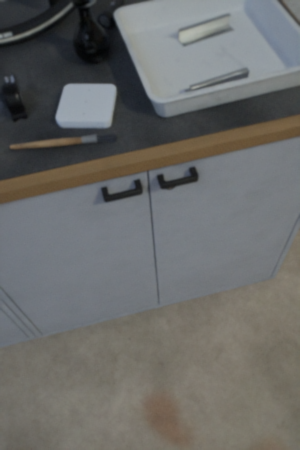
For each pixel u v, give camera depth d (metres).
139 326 1.435
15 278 1.021
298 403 1.272
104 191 0.801
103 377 1.349
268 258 1.294
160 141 0.761
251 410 1.269
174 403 1.294
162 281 1.246
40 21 0.924
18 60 0.921
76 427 1.273
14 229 0.854
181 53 0.893
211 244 1.122
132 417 1.279
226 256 1.208
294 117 0.779
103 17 0.935
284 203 1.033
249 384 1.310
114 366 1.366
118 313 1.374
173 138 0.763
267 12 0.907
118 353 1.389
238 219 1.044
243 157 0.839
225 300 1.467
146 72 0.865
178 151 0.751
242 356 1.359
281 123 0.773
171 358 1.369
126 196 0.803
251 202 0.991
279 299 1.457
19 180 0.736
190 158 0.768
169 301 1.395
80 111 0.789
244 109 0.793
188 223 1.002
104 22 0.944
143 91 0.839
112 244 0.998
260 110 0.789
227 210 0.995
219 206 0.971
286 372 1.323
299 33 0.818
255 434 1.233
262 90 0.797
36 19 0.923
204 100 0.774
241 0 0.956
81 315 1.313
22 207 0.802
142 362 1.368
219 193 0.926
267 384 1.307
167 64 0.875
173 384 1.324
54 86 0.865
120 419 1.278
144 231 0.984
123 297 1.275
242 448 1.216
